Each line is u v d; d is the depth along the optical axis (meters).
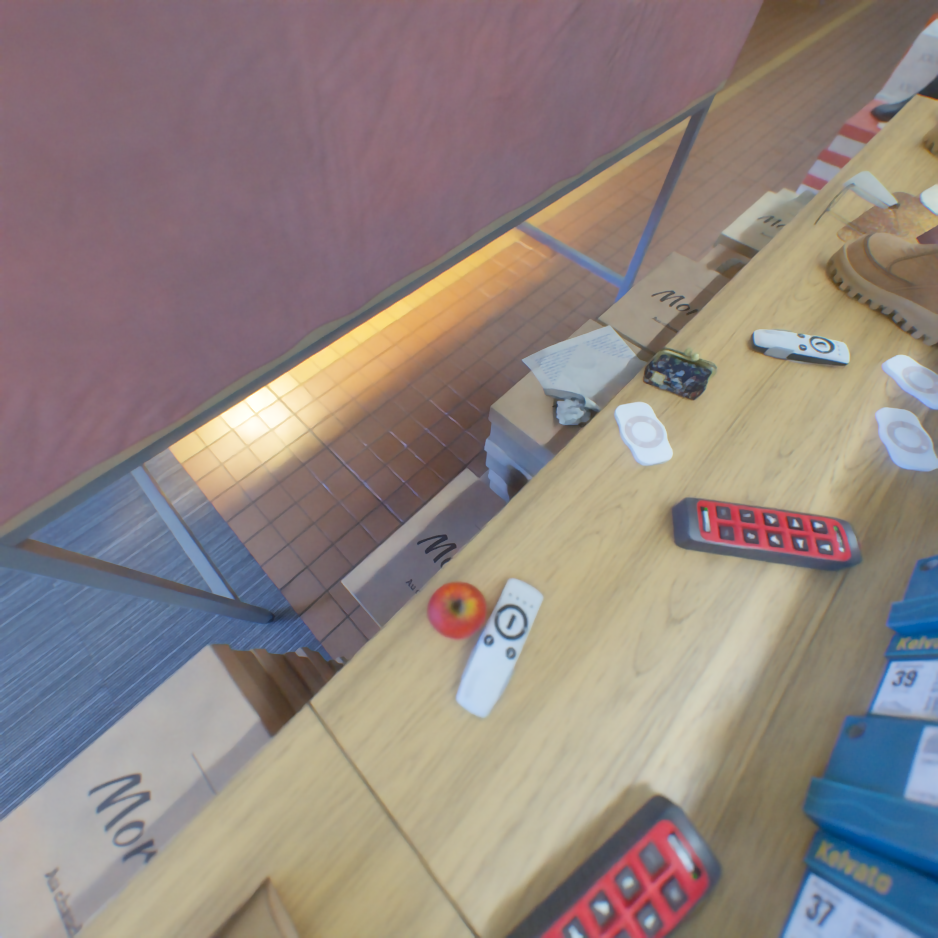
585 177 0.916
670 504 0.561
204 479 1.450
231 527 1.366
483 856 0.385
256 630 1.212
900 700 0.419
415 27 0.448
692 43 0.847
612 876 0.352
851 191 0.945
